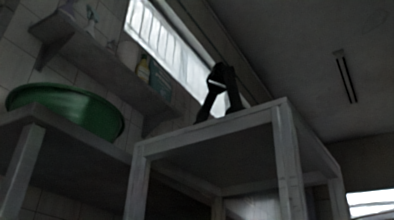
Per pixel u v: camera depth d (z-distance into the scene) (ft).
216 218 3.929
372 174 17.585
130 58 5.507
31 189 3.926
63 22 4.248
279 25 11.645
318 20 11.378
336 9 10.936
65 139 2.740
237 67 12.164
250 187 3.836
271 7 10.965
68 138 2.721
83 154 3.005
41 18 4.692
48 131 2.622
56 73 4.685
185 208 4.535
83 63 4.968
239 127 2.510
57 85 3.054
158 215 4.948
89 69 5.088
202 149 3.119
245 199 9.698
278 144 2.235
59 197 4.233
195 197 4.141
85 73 5.192
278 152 2.207
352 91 14.530
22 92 3.145
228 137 2.609
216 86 4.333
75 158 3.097
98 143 2.907
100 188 3.887
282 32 11.933
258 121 2.431
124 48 5.570
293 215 1.976
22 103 3.087
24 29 4.394
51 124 2.529
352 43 12.286
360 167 18.075
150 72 6.178
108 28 5.987
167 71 7.476
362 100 15.545
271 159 3.265
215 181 3.898
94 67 5.041
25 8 4.492
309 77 14.169
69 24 4.275
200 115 4.482
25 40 4.366
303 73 13.946
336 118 17.076
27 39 4.397
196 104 8.396
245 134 2.553
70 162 3.192
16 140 2.795
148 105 5.945
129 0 6.811
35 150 2.444
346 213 3.103
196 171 3.633
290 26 11.667
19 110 2.513
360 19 11.269
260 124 2.411
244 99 11.975
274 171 3.545
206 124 2.720
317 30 11.784
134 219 2.721
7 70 4.032
